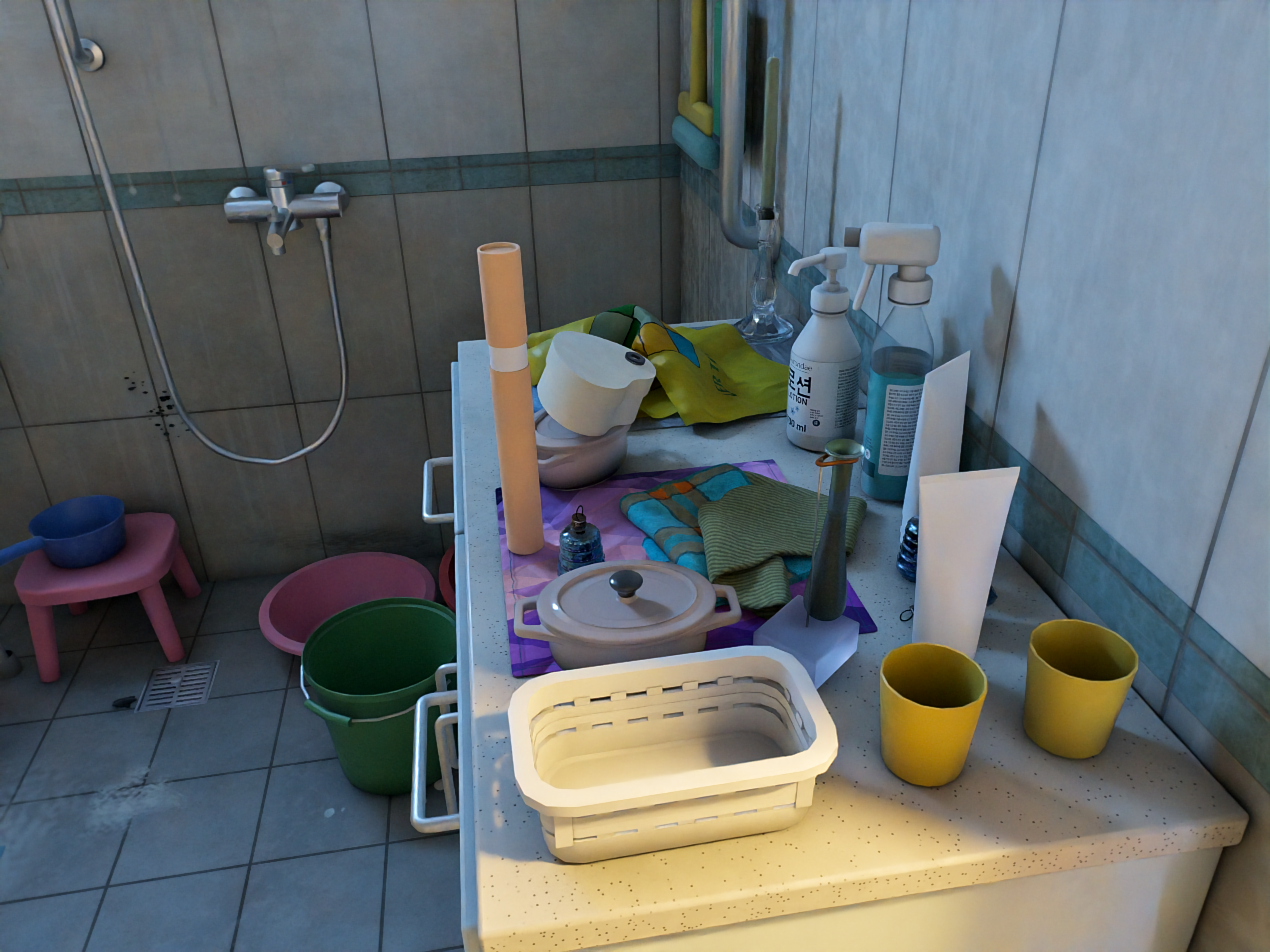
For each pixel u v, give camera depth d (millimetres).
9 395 1921
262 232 1856
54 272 1831
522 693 584
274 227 1679
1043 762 609
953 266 862
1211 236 560
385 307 1959
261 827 1580
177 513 2091
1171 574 621
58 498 2033
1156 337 613
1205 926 627
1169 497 616
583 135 1869
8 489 2007
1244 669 567
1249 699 566
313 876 1496
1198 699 608
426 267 1936
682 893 533
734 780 522
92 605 2113
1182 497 604
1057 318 715
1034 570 780
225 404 1998
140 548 1927
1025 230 744
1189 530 601
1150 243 610
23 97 1694
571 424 860
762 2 1315
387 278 1933
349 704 1517
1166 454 614
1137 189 617
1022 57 727
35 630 1854
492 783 604
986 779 598
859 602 752
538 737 594
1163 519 623
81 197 1779
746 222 1493
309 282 1913
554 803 511
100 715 1816
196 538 2125
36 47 1664
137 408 1973
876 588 769
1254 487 547
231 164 1794
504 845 563
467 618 753
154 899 1470
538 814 547
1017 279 762
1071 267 692
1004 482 605
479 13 1746
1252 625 559
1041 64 704
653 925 531
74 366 1915
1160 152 594
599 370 861
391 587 2060
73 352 1903
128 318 1890
